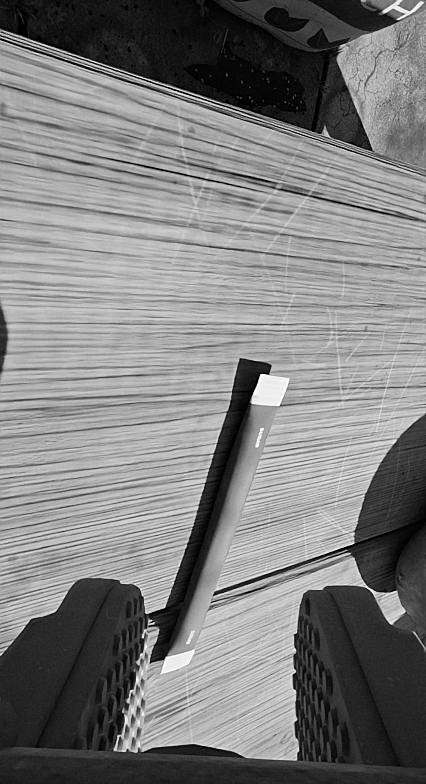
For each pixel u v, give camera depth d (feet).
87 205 0.315
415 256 0.508
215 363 0.421
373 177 0.435
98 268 0.335
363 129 3.554
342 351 0.504
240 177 0.365
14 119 0.276
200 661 0.585
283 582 0.617
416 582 0.682
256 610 0.607
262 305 0.424
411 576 0.691
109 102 0.299
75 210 0.312
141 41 2.567
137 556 0.460
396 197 0.460
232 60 2.845
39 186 0.296
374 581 0.754
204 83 2.815
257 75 2.957
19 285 0.312
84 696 0.173
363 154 0.424
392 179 0.449
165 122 0.321
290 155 0.381
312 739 0.228
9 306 0.313
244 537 0.536
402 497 0.696
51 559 0.408
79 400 0.366
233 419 0.458
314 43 2.725
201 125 0.334
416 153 3.932
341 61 3.241
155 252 0.353
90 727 0.173
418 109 3.763
